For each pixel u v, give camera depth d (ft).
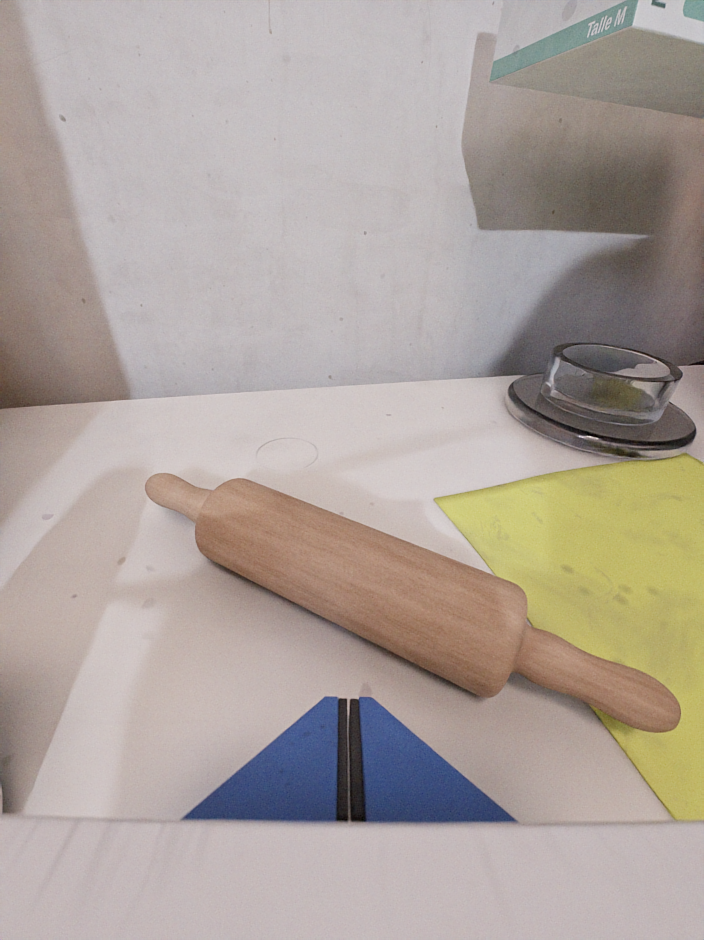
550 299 1.422
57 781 0.385
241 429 0.989
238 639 0.521
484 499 0.785
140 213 0.994
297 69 0.913
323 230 1.119
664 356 1.717
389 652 0.515
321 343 1.305
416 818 0.188
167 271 1.081
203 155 0.961
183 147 0.943
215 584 0.593
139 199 0.978
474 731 0.440
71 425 0.972
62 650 0.497
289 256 1.136
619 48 0.641
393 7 0.892
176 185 0.981
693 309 1.609
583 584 0.615
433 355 1.434
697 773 0.408
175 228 1.031
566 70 0.760
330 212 1.098
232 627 0.535
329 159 1.028
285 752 0.227
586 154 1.173
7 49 0.784
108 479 0.797
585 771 0.411
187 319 1.163
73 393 1.199
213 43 0.855
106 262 1.034
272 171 1.013
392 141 1.039
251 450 0.909
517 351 1.513
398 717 0.449
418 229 1.180
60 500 0.737
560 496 0.802
